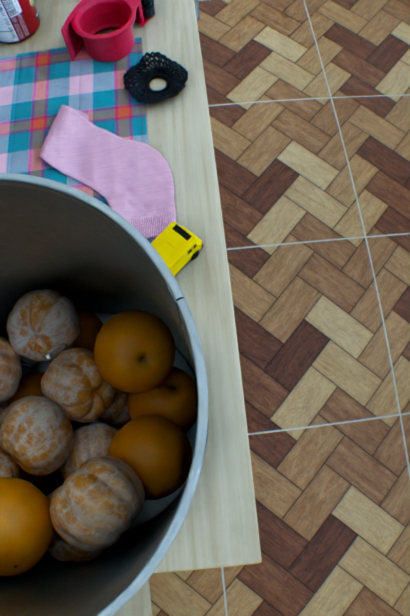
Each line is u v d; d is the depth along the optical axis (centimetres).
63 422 37.6
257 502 130.1
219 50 175.9
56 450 36.1
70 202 26.2
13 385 40.5
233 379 52.7
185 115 62.8
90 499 29.6
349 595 122.1
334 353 141.7
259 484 131.5
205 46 176.6
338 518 128.2
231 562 47.2
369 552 125.2
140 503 32.3
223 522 48.4
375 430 134.9
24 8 63.4
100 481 30.7
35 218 30.3
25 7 63.4
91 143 61.4
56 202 27.1
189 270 56.4
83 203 25.3
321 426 135.7
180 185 59.7
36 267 39.2
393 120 165.3
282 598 122.4
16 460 37.4
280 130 164.5
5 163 61.3
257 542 47.8
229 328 54.4
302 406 137.5
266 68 172.8
